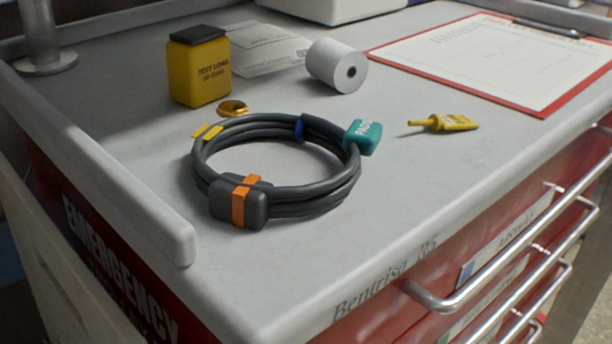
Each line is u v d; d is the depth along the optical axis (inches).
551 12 27.62
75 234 24.89
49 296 22.91
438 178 14.81
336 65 19.06
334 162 15.74
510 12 29.63
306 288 11.35
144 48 25.51
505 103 18.78
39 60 23.28
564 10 27.06
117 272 20.89
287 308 10.88
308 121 16.06
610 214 29.08
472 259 17.73
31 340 42.87
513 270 22.71
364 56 19.41
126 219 13.93
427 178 14.83
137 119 18.71
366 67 19.74
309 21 28.56
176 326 17.25
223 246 12.65
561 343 35.13
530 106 18.44
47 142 18.08
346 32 26.71
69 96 20.83
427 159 15.72
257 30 24.50
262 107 19.16
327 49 19.70
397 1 29.12
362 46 24.76
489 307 23.06
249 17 29.56
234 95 20.17
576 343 54.35
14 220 23.39
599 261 30.77
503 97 19.15
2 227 35.59
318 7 27.00
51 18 22.74
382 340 15.64
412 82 20.86
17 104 20.08
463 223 14.29
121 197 13.30
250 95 20.11
